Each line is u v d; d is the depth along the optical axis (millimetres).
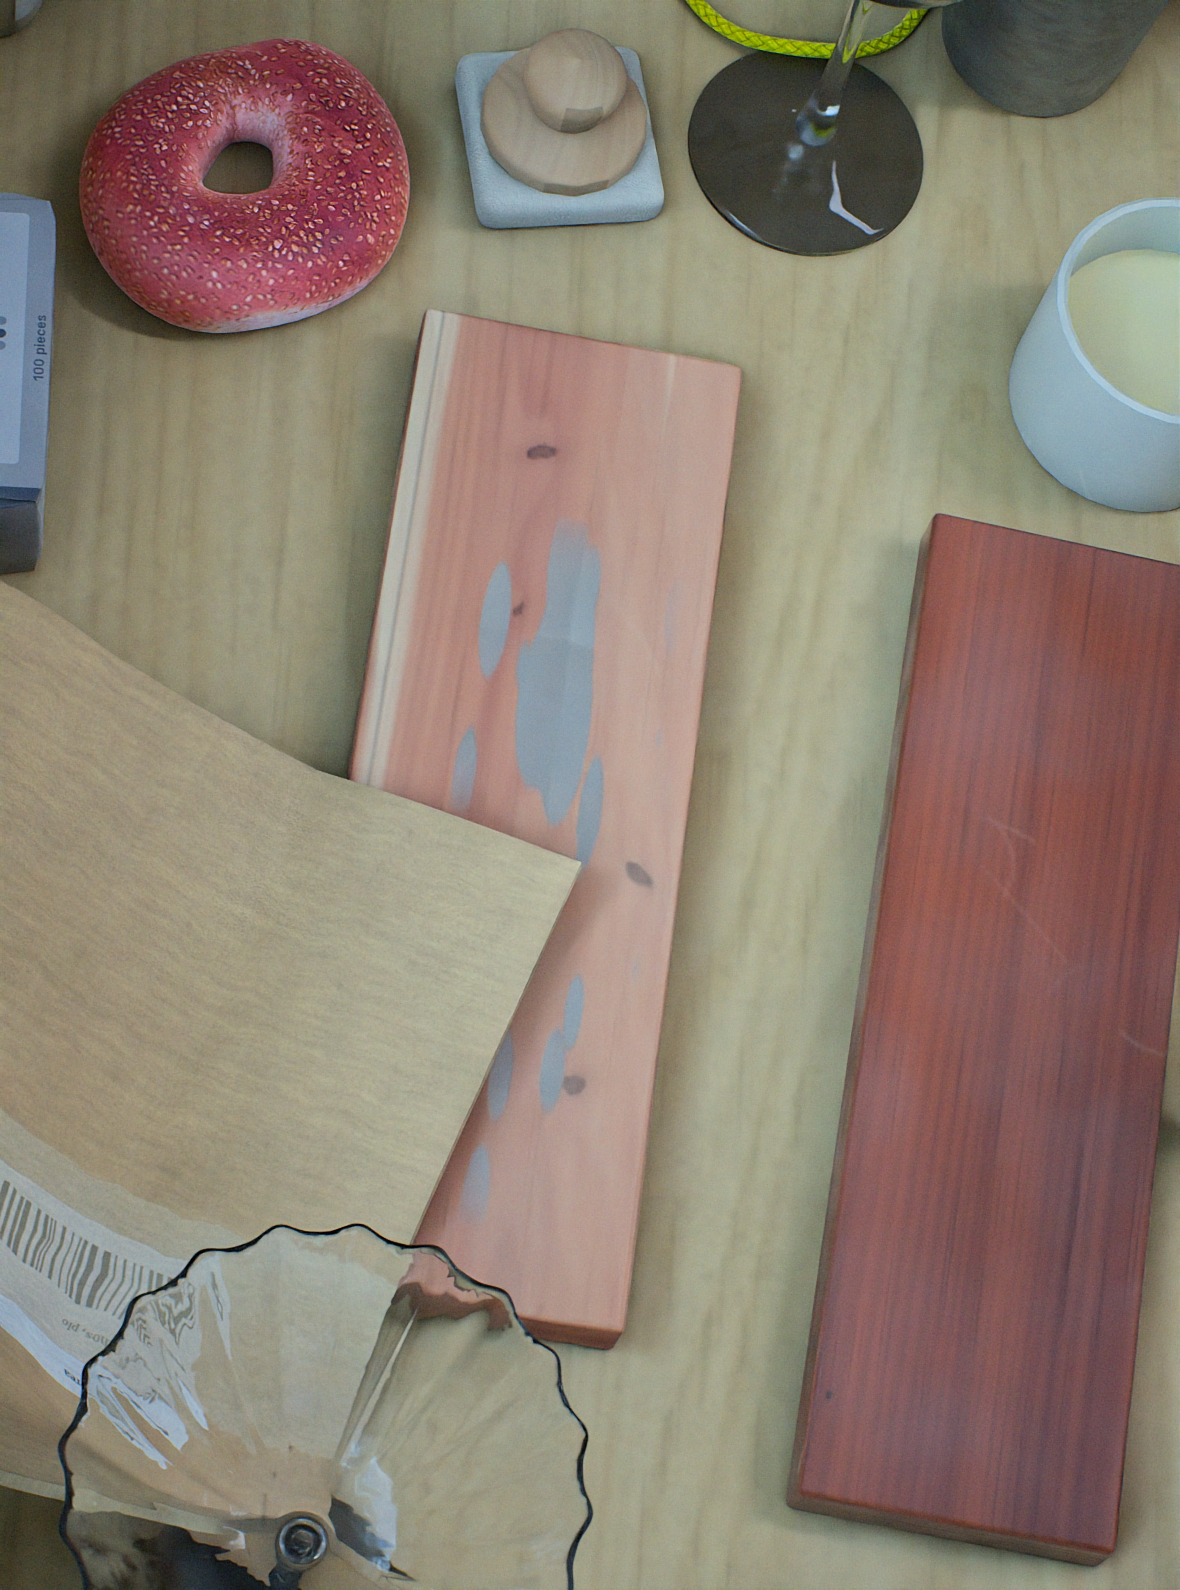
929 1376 966
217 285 1043
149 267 1043
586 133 1077
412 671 1014
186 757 990
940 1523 954
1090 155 1133
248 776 995
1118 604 1057
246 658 1028
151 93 1062
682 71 1121
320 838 991
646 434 1052
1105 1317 979
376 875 984
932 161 1123
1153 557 1086
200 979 976
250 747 997
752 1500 965
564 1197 967
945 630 1046
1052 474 1087
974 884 1019
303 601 1037
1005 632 1048
